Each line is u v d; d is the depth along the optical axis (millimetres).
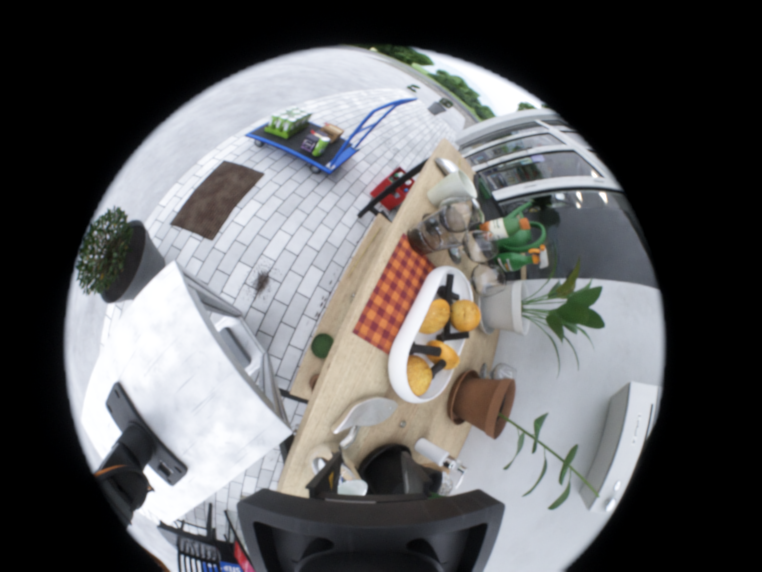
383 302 311
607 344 221
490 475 427
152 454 115
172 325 154
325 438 279
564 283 252
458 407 431
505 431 465
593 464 136
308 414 268
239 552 521
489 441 494
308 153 757
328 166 837
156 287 131
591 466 142
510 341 574
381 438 342
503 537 244
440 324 310
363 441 320
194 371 176
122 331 98
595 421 201
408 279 336
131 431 86
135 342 116
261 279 913
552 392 377
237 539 575
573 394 307
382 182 1039
